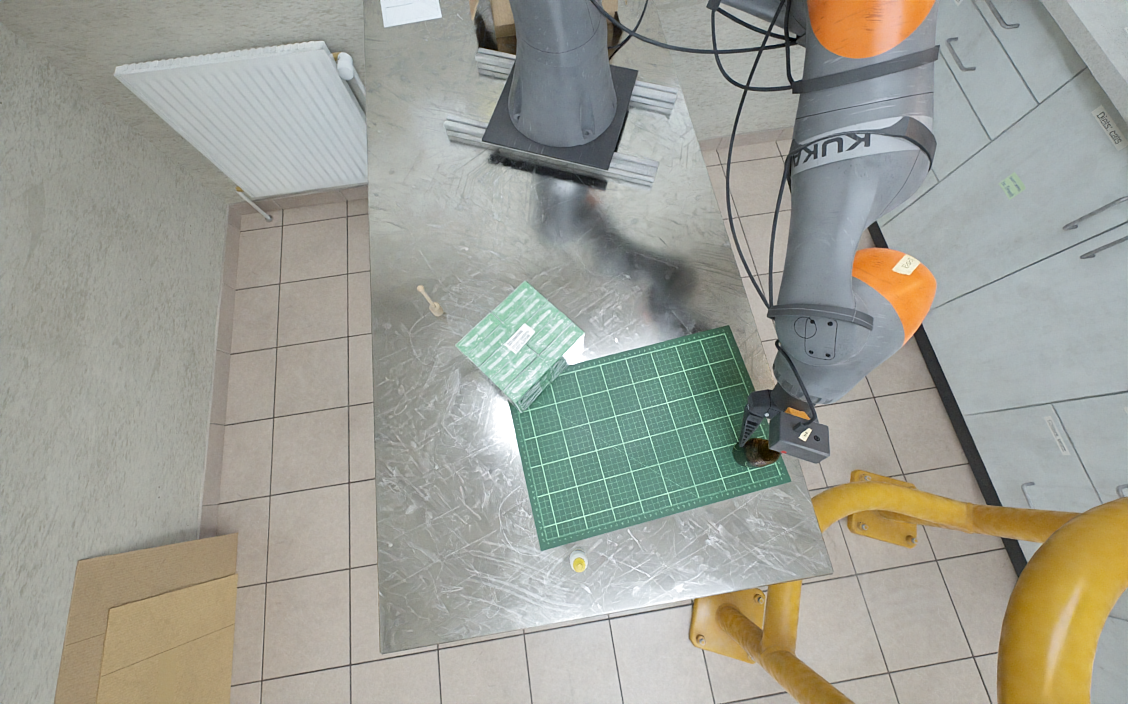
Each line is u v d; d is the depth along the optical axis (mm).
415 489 727
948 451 1602
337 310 1801
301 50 1249
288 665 1419
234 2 1162
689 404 763
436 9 1069
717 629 1408
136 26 1179
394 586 683
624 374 781
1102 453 1144
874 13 397
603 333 807
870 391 1673
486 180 914
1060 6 1069
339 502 1571
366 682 1402
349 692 1395
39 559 1031
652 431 749
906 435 1621
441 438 752
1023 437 1333
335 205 1958
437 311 803
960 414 1591
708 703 1375
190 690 1286
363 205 1956
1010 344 1329
